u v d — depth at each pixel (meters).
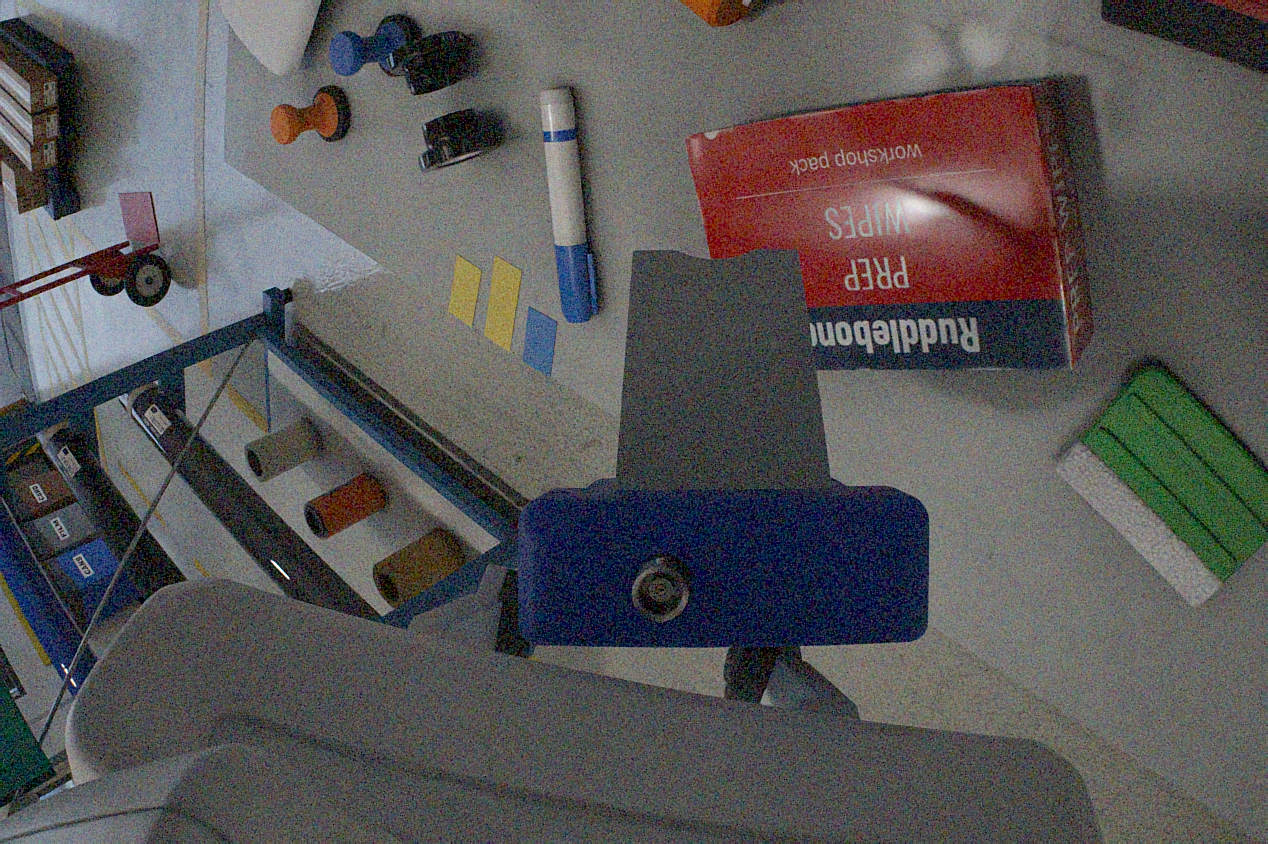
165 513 4.197
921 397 0.420
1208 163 0.290
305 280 2.459
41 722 4.148
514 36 0.494
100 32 2.939
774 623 0.184
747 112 0.422
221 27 2.324
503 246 0.565
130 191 3.147
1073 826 0.149
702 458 0.223
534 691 0.166
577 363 0.561
